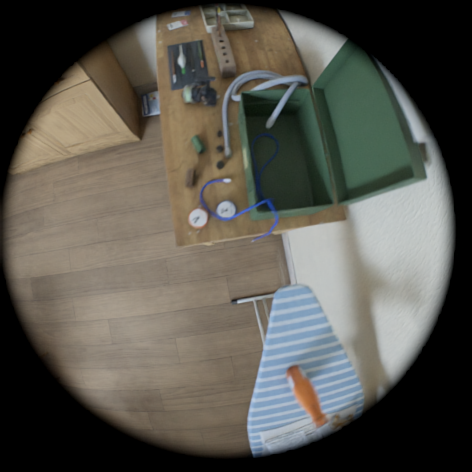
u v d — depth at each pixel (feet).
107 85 3.297
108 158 4.860
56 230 4.685
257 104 1.904
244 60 2.238
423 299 1.230
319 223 2.041
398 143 1.135
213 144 2.126
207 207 2.060
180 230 2.038
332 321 2.800
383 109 1.189
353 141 1.516
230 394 4.303
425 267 1.206
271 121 1.818
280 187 2.062
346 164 1.630
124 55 3.729
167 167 2.103
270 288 4.543
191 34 2.291
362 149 1.440
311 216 2.048
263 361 1.673
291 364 1.663
